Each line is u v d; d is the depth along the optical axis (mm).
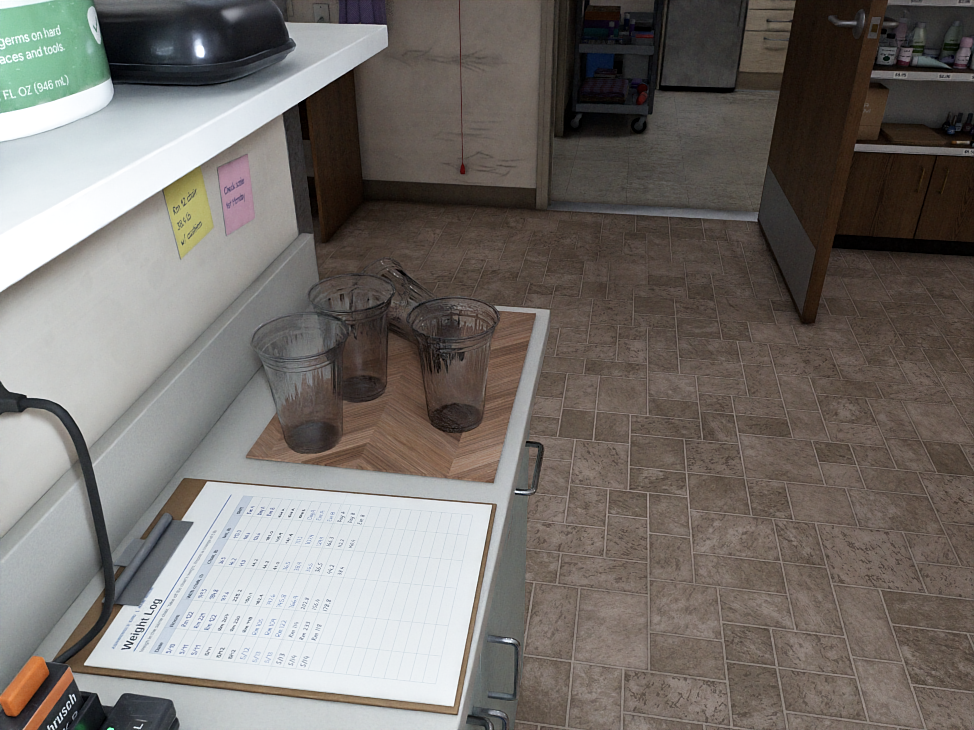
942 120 3422
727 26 5834
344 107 3633
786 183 3236
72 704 511
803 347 2746
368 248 3491
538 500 2066
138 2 469
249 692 587
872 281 3202
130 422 725
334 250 3472
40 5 381
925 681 1597
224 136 432
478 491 782
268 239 1016
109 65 460
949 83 3347
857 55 2445
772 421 2369
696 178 4319
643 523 1991
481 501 769
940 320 2916
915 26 3216
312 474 804
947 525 1985
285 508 754
